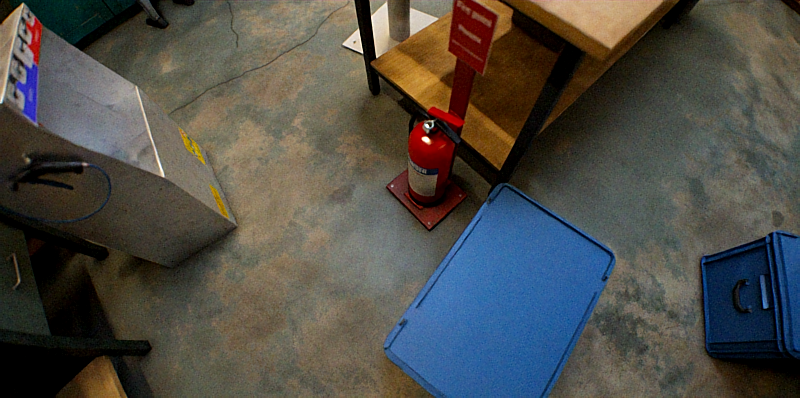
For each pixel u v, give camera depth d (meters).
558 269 0.820
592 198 1.247
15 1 1.175
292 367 1.014
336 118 1.417
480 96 1.194
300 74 1.532
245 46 1.627
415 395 0.979
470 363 0.733
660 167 1.302
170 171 0.880
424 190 1.083
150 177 0.794
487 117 1.154
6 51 0.495
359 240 1.188
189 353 1.027
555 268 0.821
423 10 1.717
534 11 0.539
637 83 1.496
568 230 0.862
